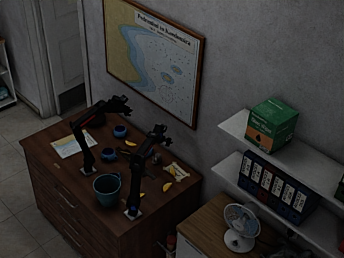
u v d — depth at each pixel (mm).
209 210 2960
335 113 2149
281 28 2160
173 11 2672
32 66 4583
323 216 2425
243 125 2460
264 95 2434
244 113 2544
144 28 2915
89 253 3407
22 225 3891
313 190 2134
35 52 4481
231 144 2823
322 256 2619
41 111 4959
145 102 3342
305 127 2323
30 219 3945
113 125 3593
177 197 3066
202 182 3255
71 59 4819
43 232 3845
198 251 2813
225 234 2797
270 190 2388
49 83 4811
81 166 3222
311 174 2189
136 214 2894
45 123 4969
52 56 4603
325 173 2199
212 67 2638
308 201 2248
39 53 4522
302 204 2256
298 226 2365
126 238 2866
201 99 2844
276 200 2388
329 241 2299
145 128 3508
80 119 2871
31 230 3856
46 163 3229
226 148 2878
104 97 3776
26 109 5146
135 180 2742
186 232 2815
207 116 2876
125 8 2971
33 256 3658
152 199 3012
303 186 2231
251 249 2729
